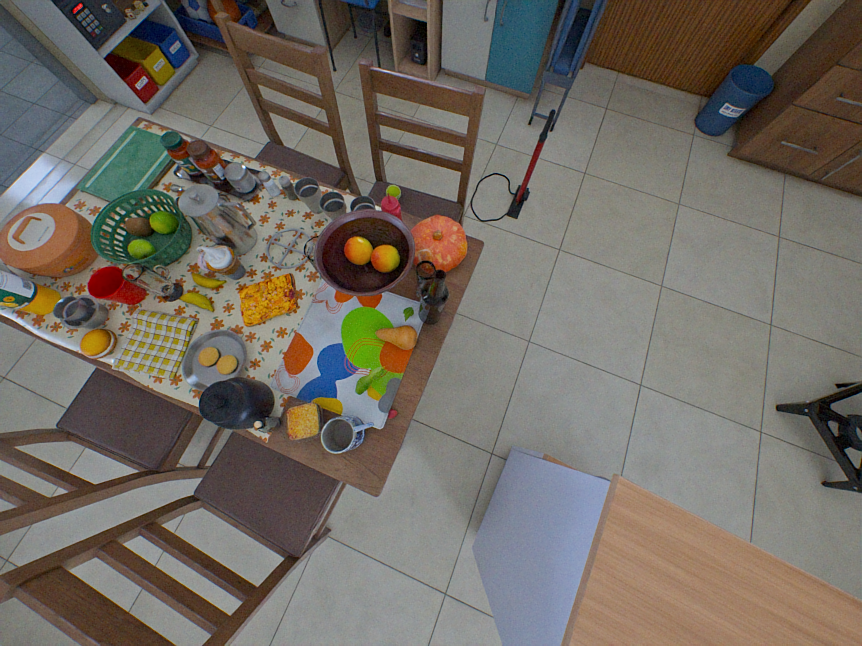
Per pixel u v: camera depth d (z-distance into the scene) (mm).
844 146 1780
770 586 585
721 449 1555
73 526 1422
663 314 1763
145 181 1061
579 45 1705
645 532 608
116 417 1137
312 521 1053
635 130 2161
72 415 1142
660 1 1924
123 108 2162
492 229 1913
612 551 598
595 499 681
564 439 1559
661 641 558
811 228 1944
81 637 603
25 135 2081
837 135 1750
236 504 1063
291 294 953
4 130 2091
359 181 2006
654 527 611
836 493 1503
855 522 1467
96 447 1148
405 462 1519
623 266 1849
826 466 1538
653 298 1791
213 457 1515
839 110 1657
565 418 1589
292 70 2290
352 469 822
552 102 2229
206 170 1014
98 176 1064
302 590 1362
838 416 1455
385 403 870
